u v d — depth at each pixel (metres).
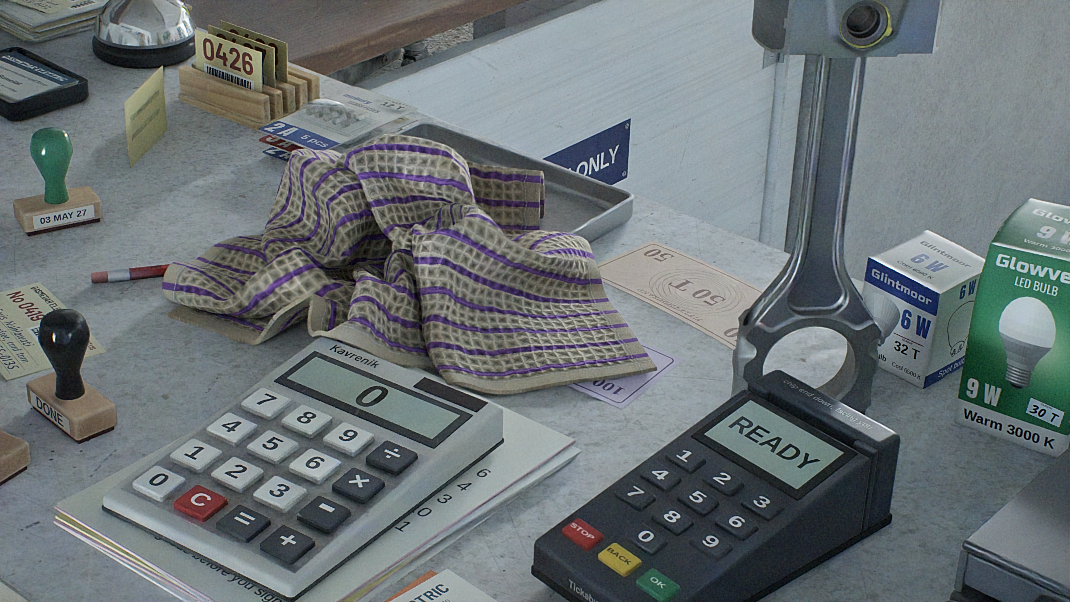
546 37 1.797
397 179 1.148
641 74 1.946
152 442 0.986
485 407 0.962
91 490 0.932
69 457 0.971
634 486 0.895
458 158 1.150
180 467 0.924
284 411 0.962
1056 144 2.769
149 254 1.174
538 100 1.822
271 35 1.572
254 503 0.899
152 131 1.316
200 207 1.234
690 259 1.184
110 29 1.437
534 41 1.785
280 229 1.159
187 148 1.317
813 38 0.885
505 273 1.094
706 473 0.896
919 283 1.037
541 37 1.791
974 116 2.506
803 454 0.901
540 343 1.072
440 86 1.699
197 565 0.880
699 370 1.068
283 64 1.359
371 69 3.811
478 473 0.955
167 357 1.063
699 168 2.101
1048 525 0.806
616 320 1.105
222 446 0.938
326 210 1.135
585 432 1.007
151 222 1.213
